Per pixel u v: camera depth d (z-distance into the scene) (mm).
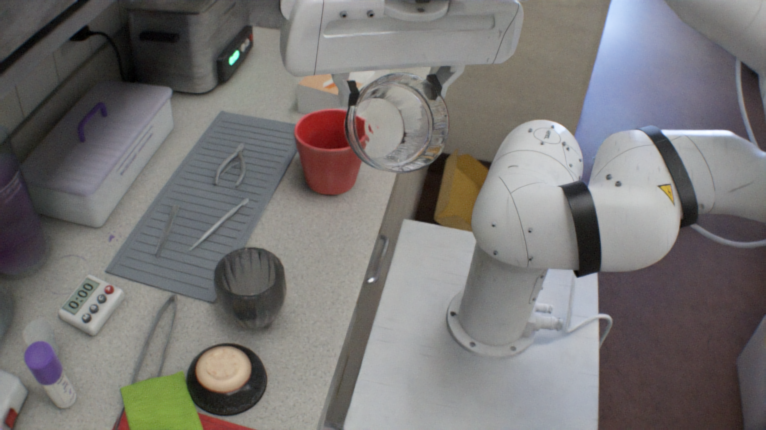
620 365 1802
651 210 502
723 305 2007
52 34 457
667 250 522
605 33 3595
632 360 1818
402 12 447
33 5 397
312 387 684
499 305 736
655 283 2069
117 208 869
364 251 847
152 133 943
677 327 1924
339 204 913
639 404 1697
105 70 1052
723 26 375
